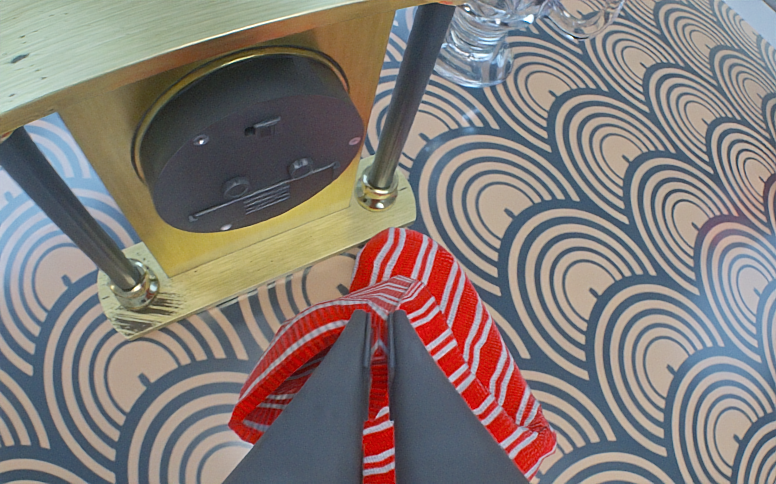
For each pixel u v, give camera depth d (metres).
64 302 0.208
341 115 0.137
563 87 0.310
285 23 0.091
